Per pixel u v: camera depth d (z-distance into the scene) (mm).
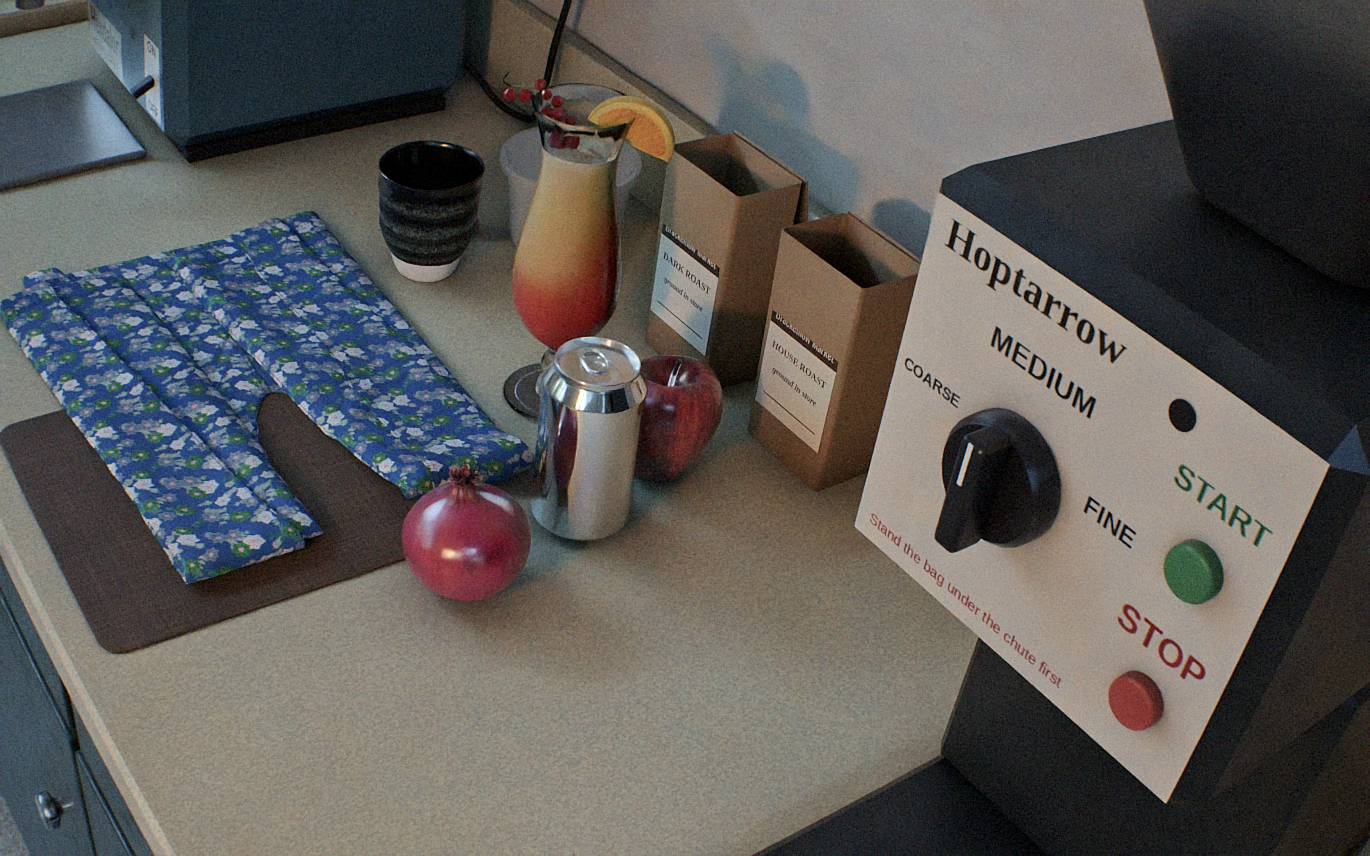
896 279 1056
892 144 1159
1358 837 831
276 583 951
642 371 1052
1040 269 536
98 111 1412
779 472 1113
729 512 1070
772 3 1223
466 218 1218
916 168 1145
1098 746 759
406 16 1407
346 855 796
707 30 1299
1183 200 570
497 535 927
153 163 1358
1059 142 1027
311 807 818
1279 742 571
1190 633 522
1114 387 522
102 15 1415
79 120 1393
